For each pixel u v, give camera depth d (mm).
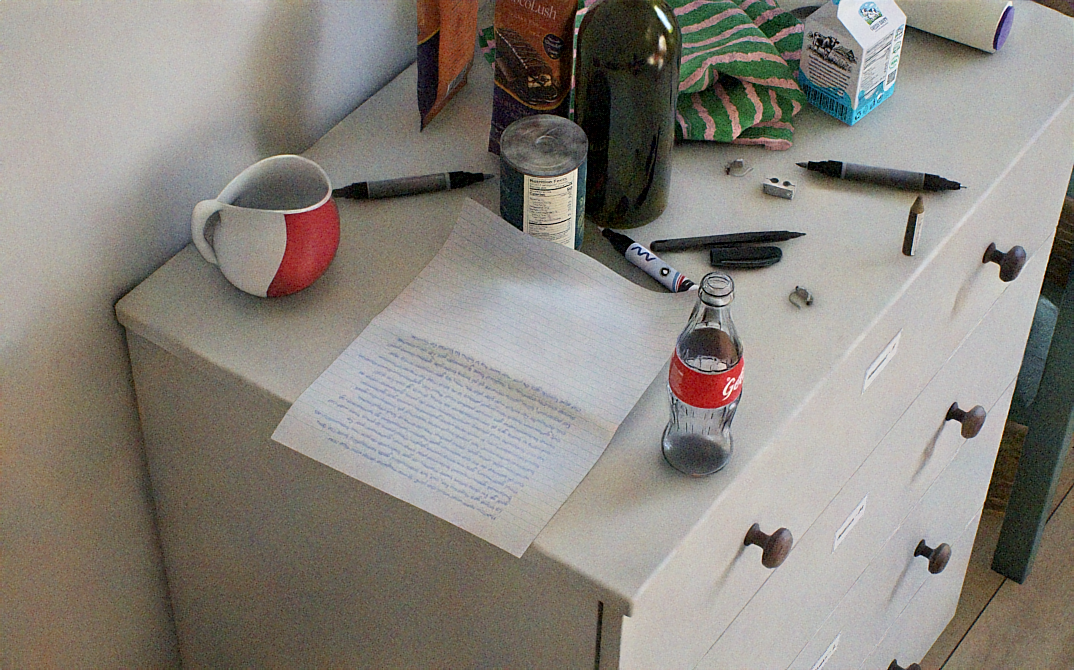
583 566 1475
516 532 1494
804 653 1978
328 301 1648
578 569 1474
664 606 1558
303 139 1795
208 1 1601
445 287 1661
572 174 1618
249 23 1657
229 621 1873
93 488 1764
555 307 1636
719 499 1520
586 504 1513
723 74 1814
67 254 1594
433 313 1640
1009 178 1788
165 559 1876
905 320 1760
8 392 1609
